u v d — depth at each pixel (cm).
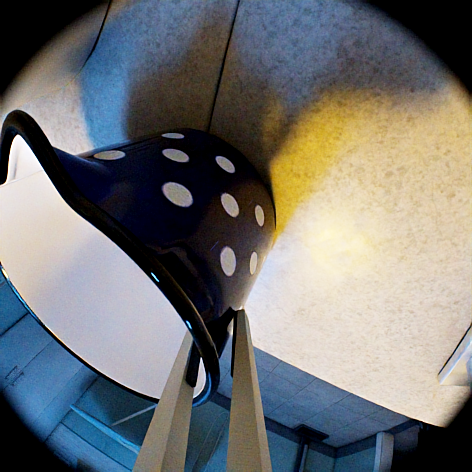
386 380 22.6
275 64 12.8
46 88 15.2
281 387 201.9
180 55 14.2
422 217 14.1
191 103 15.7
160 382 14.8
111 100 17.6
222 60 13.7
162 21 13.4
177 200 9.6
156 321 19.5
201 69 14.3
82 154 10.2
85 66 16.7
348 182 14.8
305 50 11.9
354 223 15.9
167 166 10.7
